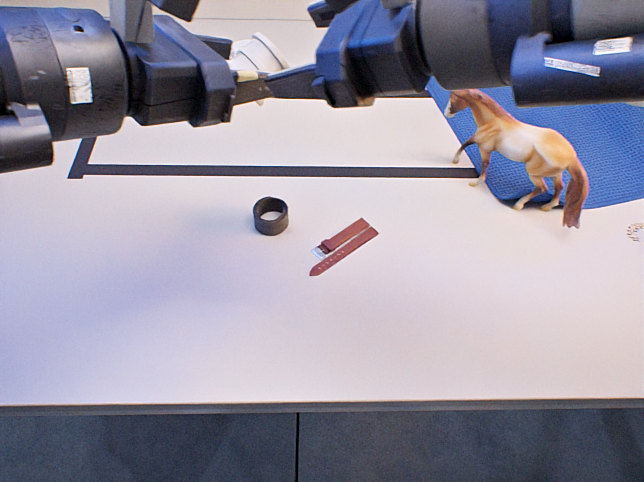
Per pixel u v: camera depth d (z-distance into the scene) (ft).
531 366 1.977
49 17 1.075
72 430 4.228
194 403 1.860
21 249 2.227
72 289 2.118
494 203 2.461
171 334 2.012
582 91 0.895
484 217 2.408
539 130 2.168
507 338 2.044
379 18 1.155
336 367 1.952
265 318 2.065
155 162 2.555
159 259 2.217
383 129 2.747
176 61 1.229
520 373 1.959
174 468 4.079
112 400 1.854
